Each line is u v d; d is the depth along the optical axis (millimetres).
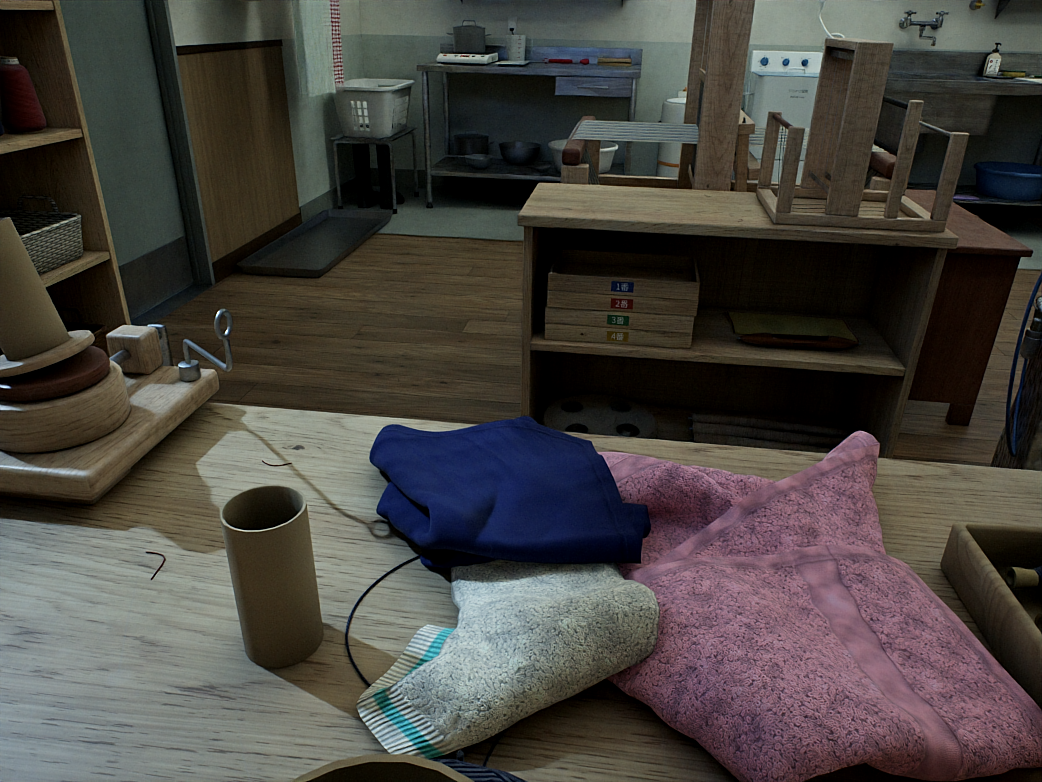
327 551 421
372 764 85
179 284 3155
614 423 2016
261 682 338
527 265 1708
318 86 3290
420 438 499
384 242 3944
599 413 2065
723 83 1937
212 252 3266
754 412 2150
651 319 1752
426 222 4334
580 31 4630
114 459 455
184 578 399
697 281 1710
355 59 4735
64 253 1977
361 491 474
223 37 3222
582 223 1638
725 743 293
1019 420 1197
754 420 2039
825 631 344
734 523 408
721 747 294
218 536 431
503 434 495
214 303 3083
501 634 329
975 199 4236
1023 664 337
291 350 2675
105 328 2144
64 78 1913
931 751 282
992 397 2451
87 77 2538
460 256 3745
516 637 324
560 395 2211
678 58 4623
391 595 390
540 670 312
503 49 4710
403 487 432
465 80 4838
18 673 340
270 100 3678
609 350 1775
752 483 462
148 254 2934
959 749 287
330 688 336
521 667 313
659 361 2125
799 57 4384
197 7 3018
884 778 302
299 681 339
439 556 409
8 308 437
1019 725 305
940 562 419
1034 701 318
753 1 1850
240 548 317
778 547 395
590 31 4623
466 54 4360
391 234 4081
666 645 330
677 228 1617
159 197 2977
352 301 3137
